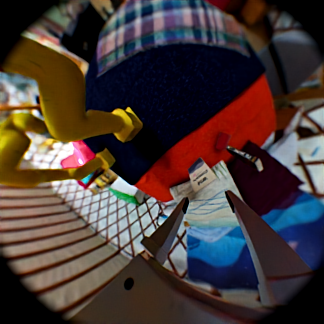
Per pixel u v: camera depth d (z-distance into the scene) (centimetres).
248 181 17.2
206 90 15.5
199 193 28.3
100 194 139.5
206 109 19.2
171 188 46.3
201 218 25.6
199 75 12.7
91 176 99.6
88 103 19.5
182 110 21.5
